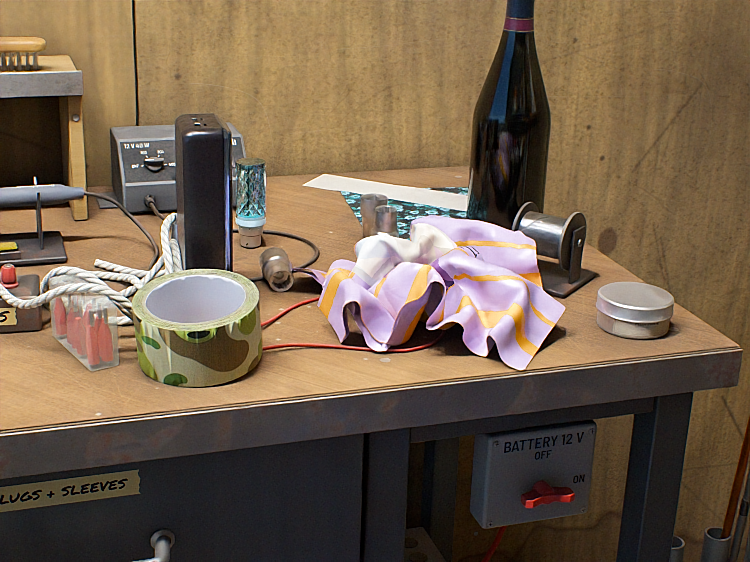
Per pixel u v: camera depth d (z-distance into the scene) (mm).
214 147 1043
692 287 1843
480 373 1010
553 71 1640
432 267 1046
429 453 1725
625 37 1657
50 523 945
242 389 966
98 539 964
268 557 1022
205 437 941
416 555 1629
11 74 1261
